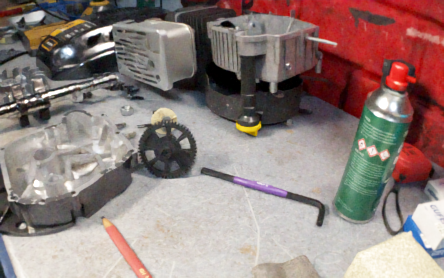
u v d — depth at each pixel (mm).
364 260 301
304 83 790
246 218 435
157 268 367
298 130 620
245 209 449
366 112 365
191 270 366
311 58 577
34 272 347
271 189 468
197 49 667
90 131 556
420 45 530
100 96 712
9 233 385
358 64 653
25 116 590
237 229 419
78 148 518
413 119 584
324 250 389
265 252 389
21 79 717
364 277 298
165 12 907
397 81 334
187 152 486
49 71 774
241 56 525
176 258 379
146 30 587
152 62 636
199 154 549
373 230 413
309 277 336
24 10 1473
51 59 762
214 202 459
